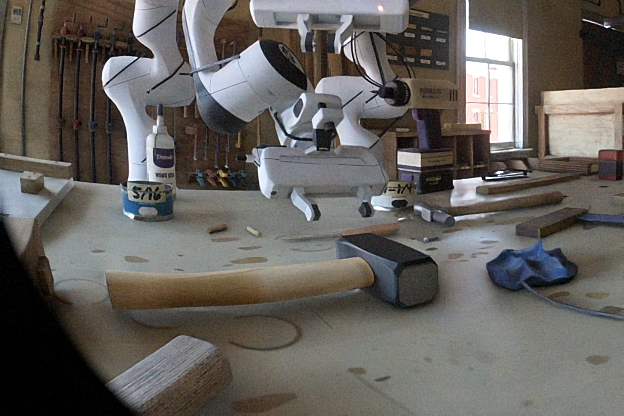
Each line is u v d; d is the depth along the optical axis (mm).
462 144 3776
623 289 379
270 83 639
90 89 1934
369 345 269
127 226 421
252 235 513
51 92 1716
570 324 312
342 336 278
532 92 5196
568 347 272
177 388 125
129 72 800
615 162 1092
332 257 472
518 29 5053
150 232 426
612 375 225
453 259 497
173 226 476
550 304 357
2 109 1426
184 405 121
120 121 2068
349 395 198
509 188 992
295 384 199
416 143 3278
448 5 4345
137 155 791
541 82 5349
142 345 184
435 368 243
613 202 802
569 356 258
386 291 350
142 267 315
